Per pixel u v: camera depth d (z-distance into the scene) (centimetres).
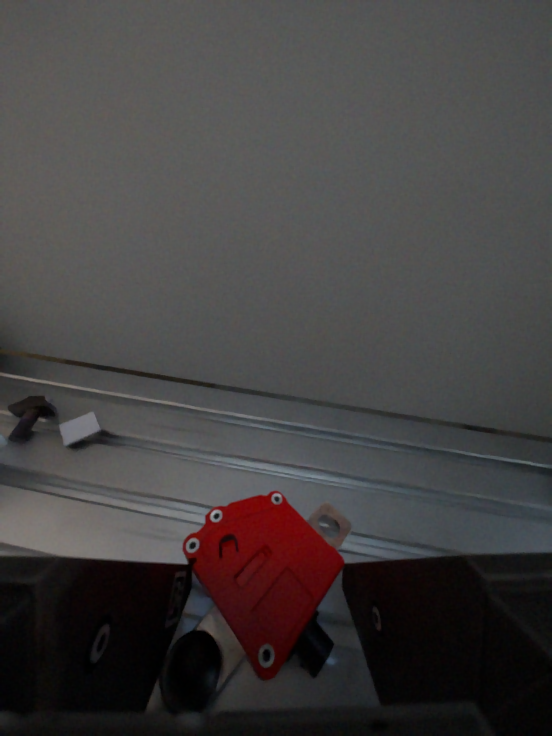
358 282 15.3
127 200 14.3
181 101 11.5
